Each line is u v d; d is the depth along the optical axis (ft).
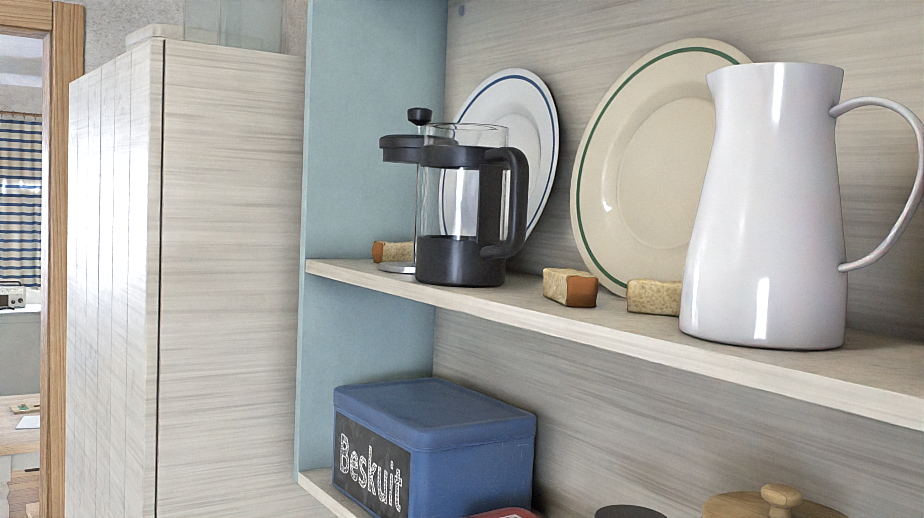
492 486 3.285
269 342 3.952
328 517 4.198
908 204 1.864
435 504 3.148
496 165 2.955
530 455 3.377
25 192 21.563
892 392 1.545
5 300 21.054
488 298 2.675
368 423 3.434
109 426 4.313
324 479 3.822
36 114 21.491
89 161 4.771
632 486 3.085
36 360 21.026
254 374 3.926
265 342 3.941
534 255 3.566
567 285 2.533
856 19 2.349
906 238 2.233
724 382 2.735
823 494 2.439
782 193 1.939
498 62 3.780
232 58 3.743
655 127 2.938
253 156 3.833
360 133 3.937
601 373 3.222
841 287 1.976
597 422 3.242
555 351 3.452
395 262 3.531
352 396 3.581
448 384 3.898
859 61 2.342
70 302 5.357
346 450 3.608
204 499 3.849
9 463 11.165
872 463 2.314
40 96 21.799
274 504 4.036
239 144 3.794
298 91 3.921
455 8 4.077
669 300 2.432
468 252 2.937
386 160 3.386
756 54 2.627
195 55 3.656
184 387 3.756
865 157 2.328
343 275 3.504
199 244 3.736
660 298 2.445
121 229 4.051
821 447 2.444
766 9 2.596
